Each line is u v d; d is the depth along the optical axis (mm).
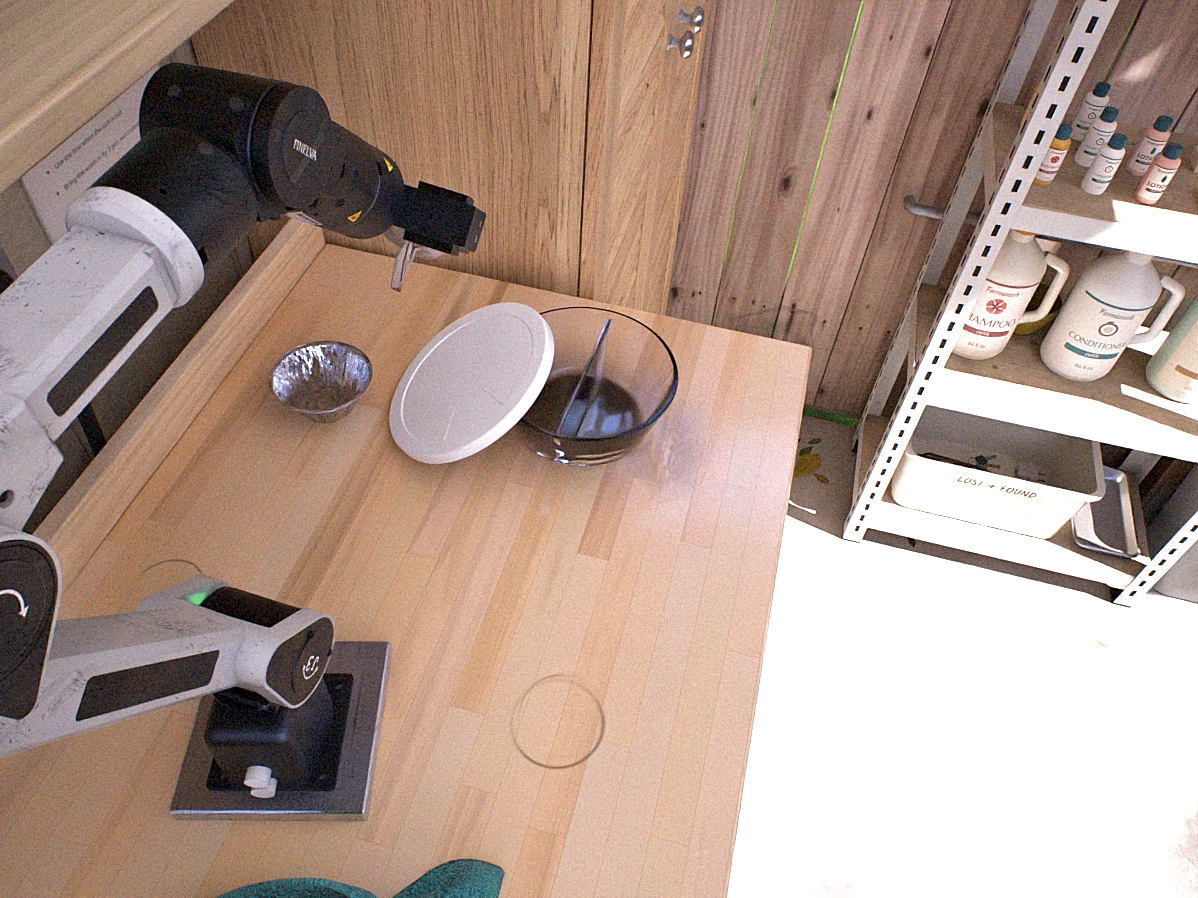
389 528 830
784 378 983
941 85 1579
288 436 893
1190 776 1688
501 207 1006
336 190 491
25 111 442
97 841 646
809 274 1929
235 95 419
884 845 1577
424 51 892
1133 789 1666
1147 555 1883
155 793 669
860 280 1908
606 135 923
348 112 966
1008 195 1324
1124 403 1621
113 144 871
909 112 1627
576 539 833
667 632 777
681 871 654
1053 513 1819
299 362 917
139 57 501
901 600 1897
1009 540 1888
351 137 512
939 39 1526
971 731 1720
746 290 1999
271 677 541
